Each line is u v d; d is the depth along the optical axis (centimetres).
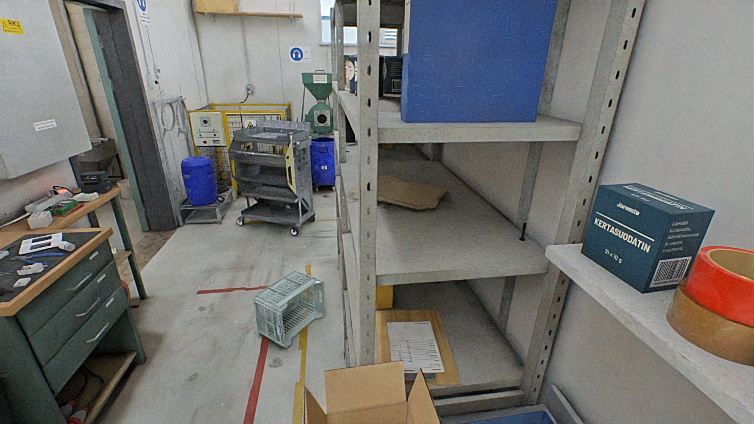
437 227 99.9
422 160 180.2
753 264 41.3
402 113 72.3
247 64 476.8
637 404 65.0
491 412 87.0
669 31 56.1
